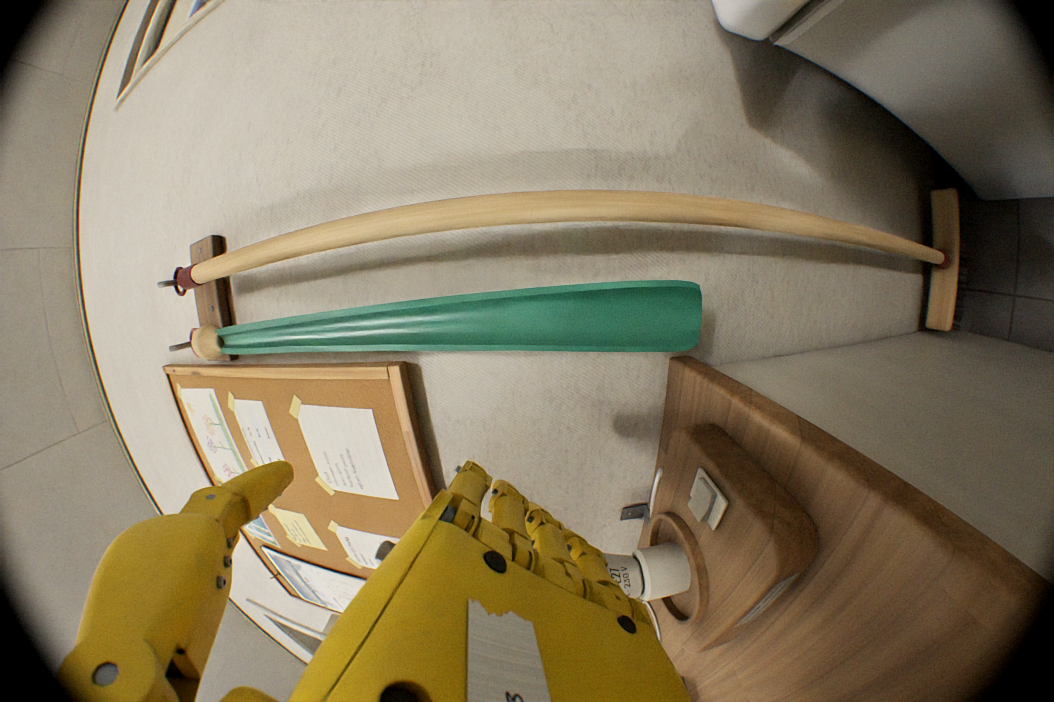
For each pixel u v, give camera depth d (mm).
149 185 187
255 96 180
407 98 196
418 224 165
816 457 83
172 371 238
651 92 195
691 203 160
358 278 232
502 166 213
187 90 158
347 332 204
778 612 75
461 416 261
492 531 61
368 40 176
